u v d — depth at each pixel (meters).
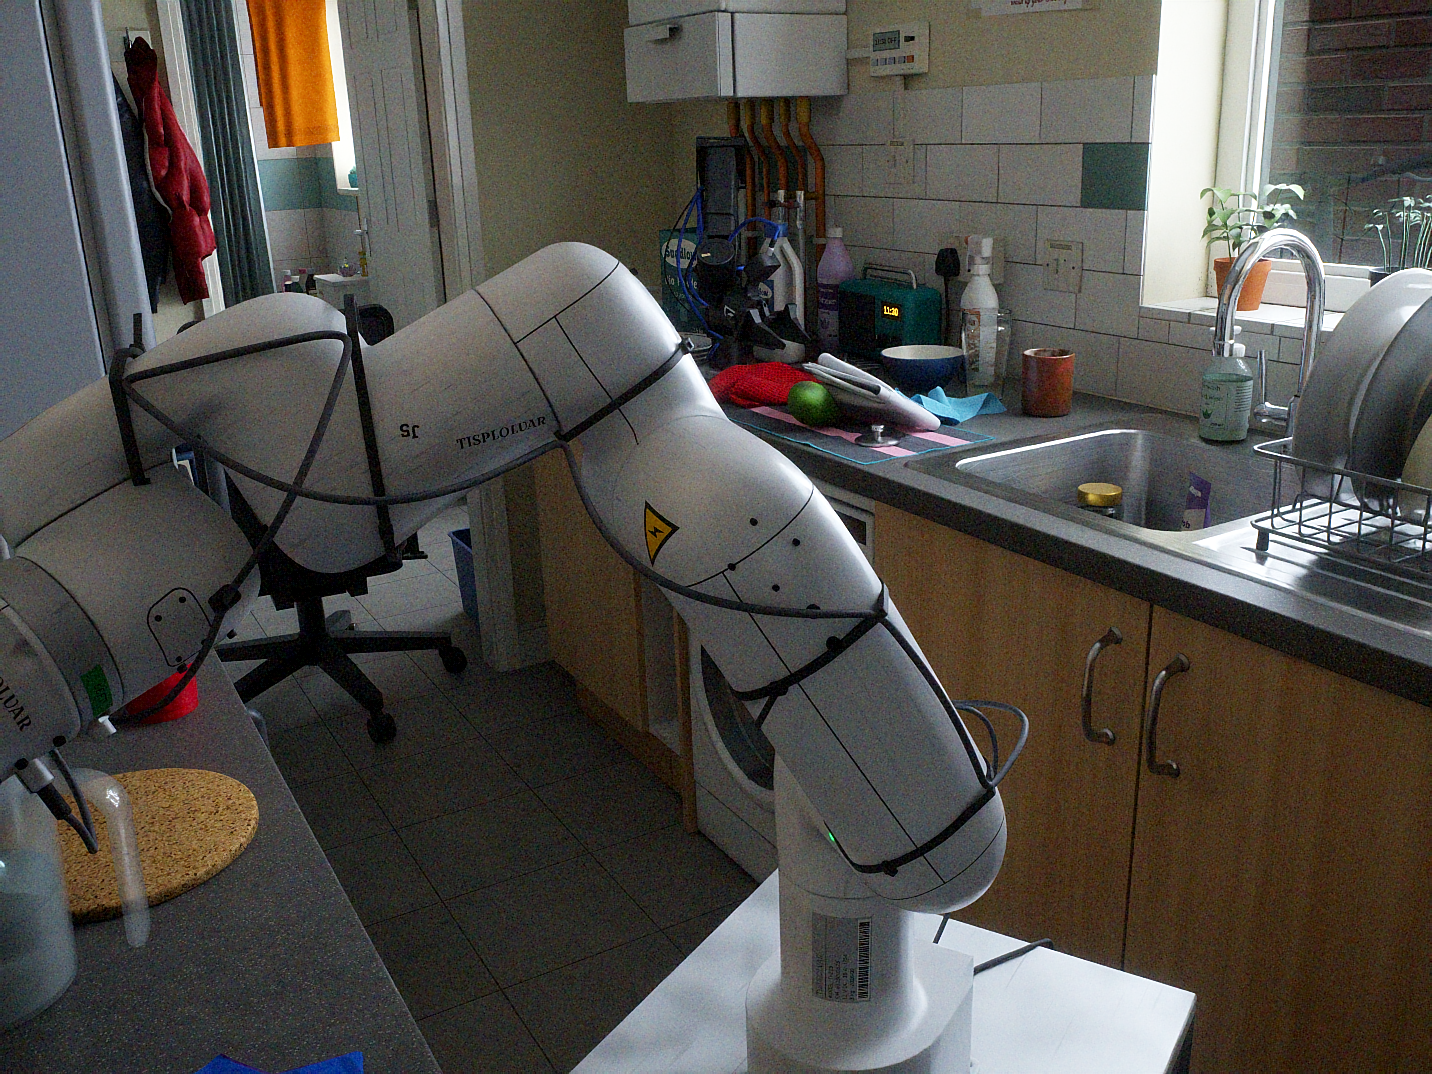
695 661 2.305
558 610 2.959
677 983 0.903
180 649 0.536
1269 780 1.276
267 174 6.323
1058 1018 0.853
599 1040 1.989
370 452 0.536
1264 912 1.312
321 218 6.510
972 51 2.252
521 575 3.337
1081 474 1.877
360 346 0.557
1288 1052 1.318
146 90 3.833
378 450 0.538
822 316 2.613
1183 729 1.363
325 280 5.432
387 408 0.539
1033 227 2.196
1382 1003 1.206
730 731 2.284
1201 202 2.039
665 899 2.349
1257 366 1.746
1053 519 1.493
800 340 2.081
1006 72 2.191
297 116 5.623
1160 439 1.857
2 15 1.296
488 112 2.982
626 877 2.423
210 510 0.553
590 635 2.813
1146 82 1.931
